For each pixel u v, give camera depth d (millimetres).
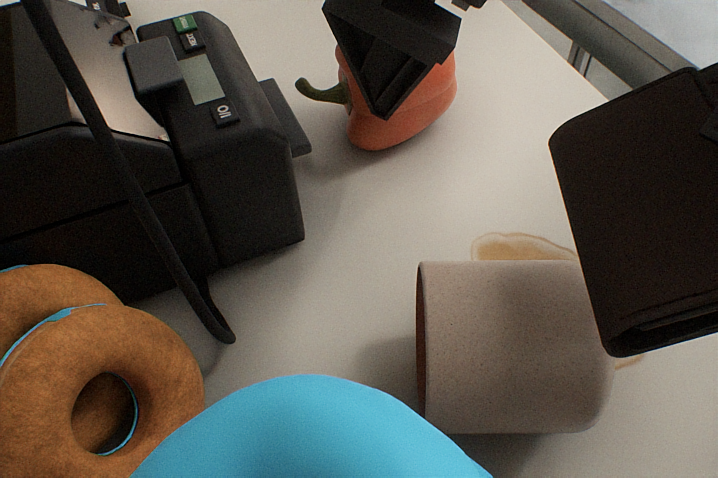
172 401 270
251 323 337
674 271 176
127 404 291
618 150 221
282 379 137
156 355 264
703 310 168
